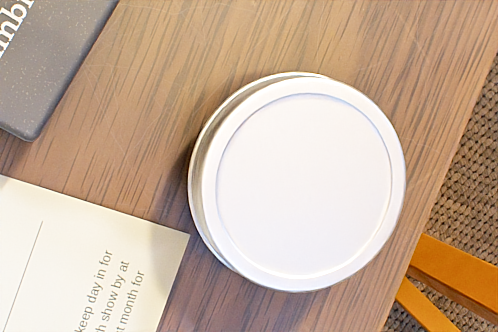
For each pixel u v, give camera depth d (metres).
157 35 0.260
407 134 0.288
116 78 0.258
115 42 0.257
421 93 0.287
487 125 1.156
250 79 0.270
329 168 0.253
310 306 0.287
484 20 0.289
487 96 1.149
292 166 0.250
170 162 0.267
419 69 0.285
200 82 0.266
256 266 0.251
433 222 1.155
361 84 0.281
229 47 0.267
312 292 0.287
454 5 0.286
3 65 0.225
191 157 0.253
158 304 0.271
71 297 0.263
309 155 0.251
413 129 0.288
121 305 0.268
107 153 0.261
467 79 0.291
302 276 0.256
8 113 0.229
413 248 0.295
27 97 0.230
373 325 0.295
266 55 0.270
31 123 0.232
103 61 0.257
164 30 0.260
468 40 0.289
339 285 0.289
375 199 0.259
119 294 0.267
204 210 0.244
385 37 0.280
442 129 0.291
